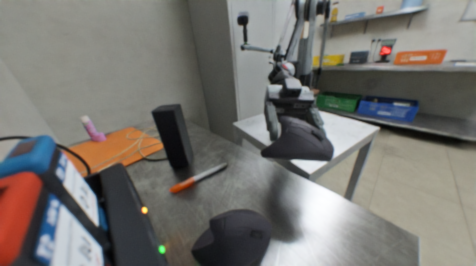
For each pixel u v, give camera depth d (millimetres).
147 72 1044
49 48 737
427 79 2094
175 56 1142
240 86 1085
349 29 2481
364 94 2643
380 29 2239
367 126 693
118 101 976
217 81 1173
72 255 107
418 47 2052
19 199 89
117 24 879
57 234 103
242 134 775
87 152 497
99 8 814
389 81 2366
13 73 687
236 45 965
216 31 988
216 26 972
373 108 2211
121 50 921
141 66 1012
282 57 776
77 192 166
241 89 1100
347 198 874
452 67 1518
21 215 83
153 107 1130
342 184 1419
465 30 1768
